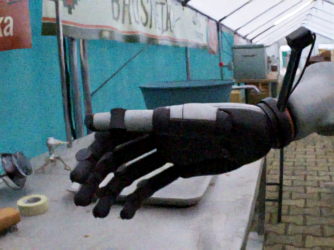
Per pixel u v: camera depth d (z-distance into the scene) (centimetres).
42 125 144.3
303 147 383.4
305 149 374.1
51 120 149.1
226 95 119.6
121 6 199.5
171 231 48.9
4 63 122.0
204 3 391.9
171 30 289.7
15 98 128.4
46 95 146.1
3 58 121.6
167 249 43.8
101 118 39.1
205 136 38.7
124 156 42.7
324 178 278.0
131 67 233.7
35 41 139.9
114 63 212.4
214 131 38.3
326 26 1500.6
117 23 196.7
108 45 205.9
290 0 702.3
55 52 151.3
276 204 237.7
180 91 112.5
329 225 196.5
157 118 37.6
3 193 67.2
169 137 41.3
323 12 1186.0
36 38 140.1
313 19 1446.5
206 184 61.3
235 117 38.9
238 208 55.0
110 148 41.2
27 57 136.3
